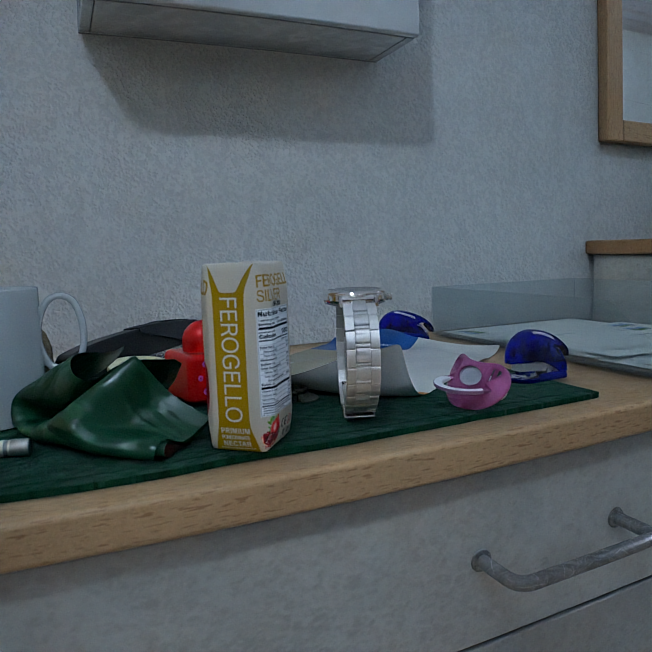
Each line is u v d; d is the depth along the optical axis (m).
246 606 0.320
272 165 0.712
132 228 0.653
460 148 0.819
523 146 0.864
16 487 0.287
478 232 0.846
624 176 0.957
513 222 0.870
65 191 0.621
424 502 0.362
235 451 0.333
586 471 0.419
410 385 0.429
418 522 0.362
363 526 0.346
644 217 0.986
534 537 0.404
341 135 0.744
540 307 0.908
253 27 0.618
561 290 0.923
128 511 0.277
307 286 0.746
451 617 0.381
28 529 0.260
